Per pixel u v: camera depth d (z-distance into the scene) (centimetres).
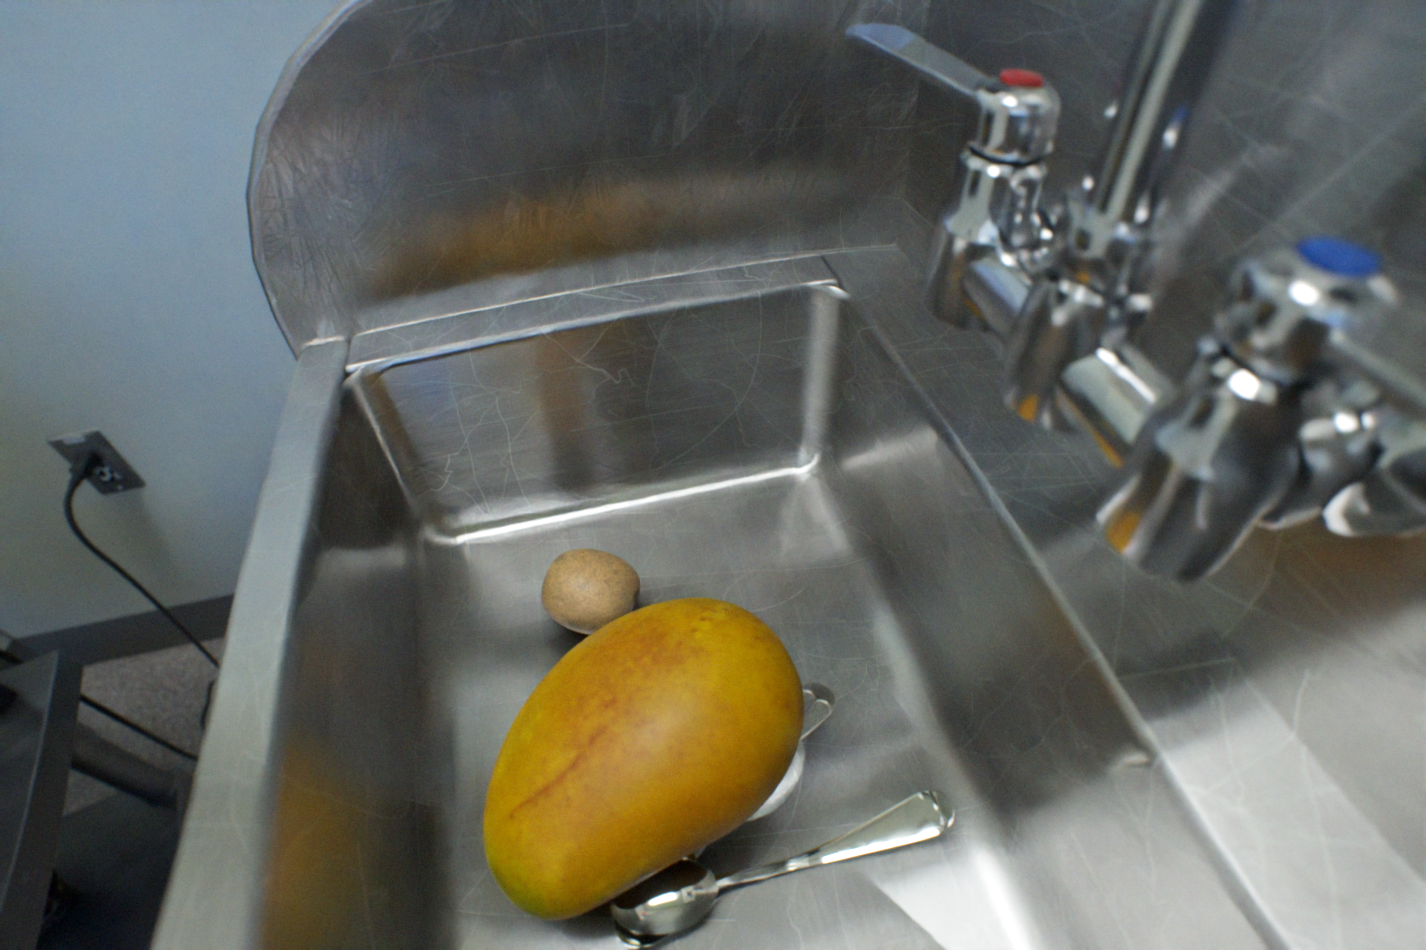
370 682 27.7
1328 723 17.8
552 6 26.2
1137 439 14.6
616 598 34.7
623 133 31.0
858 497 40.1
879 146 34.4
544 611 38.0
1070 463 27.0
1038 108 16.8
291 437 29.4
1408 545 15.0
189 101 61.5
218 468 93.8
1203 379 12.5
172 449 89.3
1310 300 10.3
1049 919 25.5
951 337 32.9
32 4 54.4
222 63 60.1
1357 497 14.9
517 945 26.6
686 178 33.4
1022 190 18.4
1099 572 23.4
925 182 34.2
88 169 63.3
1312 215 15.6
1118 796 20.6
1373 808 17.0
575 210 33.2
